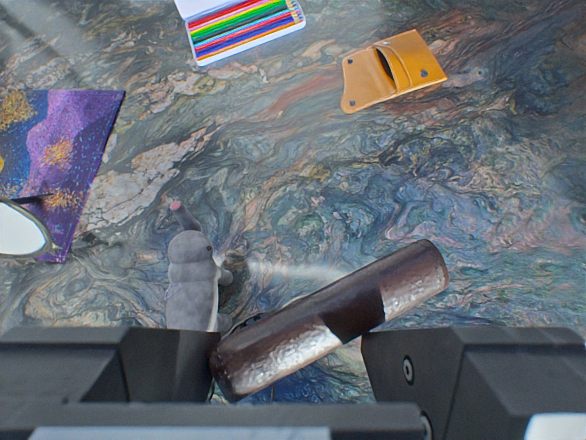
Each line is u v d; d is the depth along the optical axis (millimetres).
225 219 396
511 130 373
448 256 340
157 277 386
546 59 395
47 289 405
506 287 321
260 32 474
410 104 405
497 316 315
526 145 364
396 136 394
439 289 137
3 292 414
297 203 387
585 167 346
